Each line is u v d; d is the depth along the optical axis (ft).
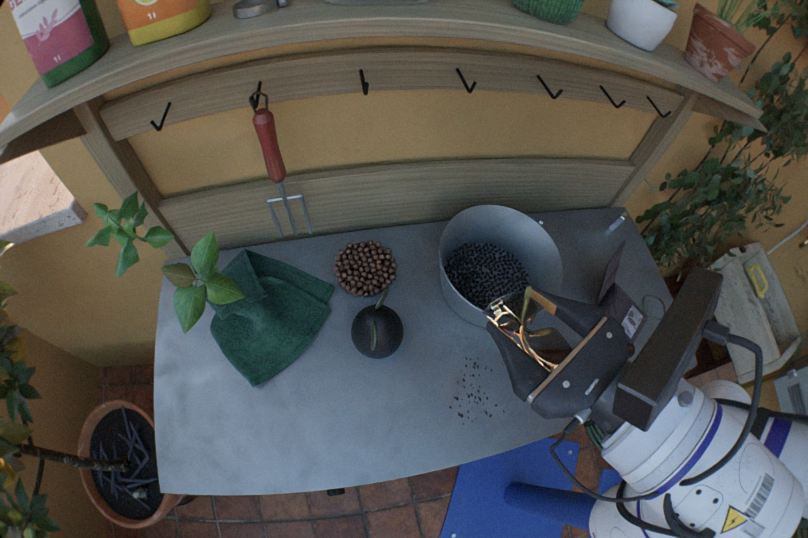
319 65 1.192
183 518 3.115
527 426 1.676
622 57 0.867
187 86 1.075
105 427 2.653
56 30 0.422
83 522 2.268
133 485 2.380
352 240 2.147
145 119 1.119
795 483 0.337
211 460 1.412
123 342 3.277
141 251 2.015
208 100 1.171
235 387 1.627
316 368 1.737
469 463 3.964
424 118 1.692
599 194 2.452
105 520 2.725
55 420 2.558
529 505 3.029
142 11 0.535
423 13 0.740
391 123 1.681
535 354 1.068
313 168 1.838
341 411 1.641
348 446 1.556
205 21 0.695
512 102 1.679
